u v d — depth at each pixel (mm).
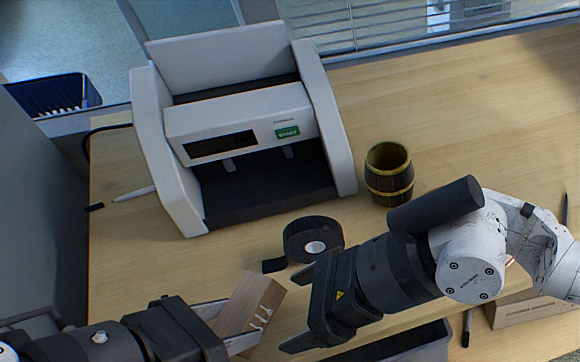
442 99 978
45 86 1803
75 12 2619
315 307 545
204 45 752
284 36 789
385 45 1056
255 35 770
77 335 457
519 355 1403
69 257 842
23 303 687
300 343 560
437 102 972
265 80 829
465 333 1415
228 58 781
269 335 676
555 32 1133
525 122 951
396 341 1404
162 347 507
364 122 928
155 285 711
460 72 1030
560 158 900
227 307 618
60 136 925
